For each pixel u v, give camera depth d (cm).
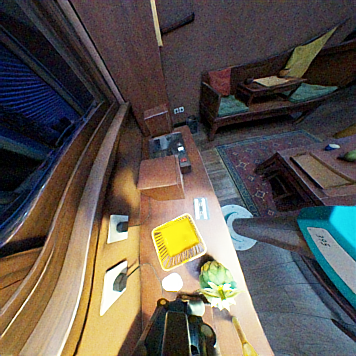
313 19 89.6
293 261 68.4
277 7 79.6
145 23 28.0
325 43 100.7
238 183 111.6
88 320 14.4
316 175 59.8
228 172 121.7
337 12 91.3
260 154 123.3
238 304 23.1
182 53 94.8
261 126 148.5
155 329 5.5
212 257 30.3
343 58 93.5
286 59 104.2
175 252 33.0
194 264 30.4
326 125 123.1
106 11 25.9
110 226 25.2
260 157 121.2
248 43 91.9
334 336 53.2
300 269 65.4
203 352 5.7
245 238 74.8
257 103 117.1
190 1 69.0
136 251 34.8
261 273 70.0
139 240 38.9
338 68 95.3
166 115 46.8
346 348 52.0
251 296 64.7
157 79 44.1
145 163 30.2
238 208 95.0
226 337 20.8
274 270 68.8
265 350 19.3
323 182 56.7
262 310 60.1
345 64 92.8
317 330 54.1
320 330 54.1
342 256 16.5
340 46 94.2
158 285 29.2
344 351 51.8
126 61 35.5
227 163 127.7
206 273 22.9
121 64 36.0
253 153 126.4
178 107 157.2
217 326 21.9
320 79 103.9
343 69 93.5
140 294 29.4
